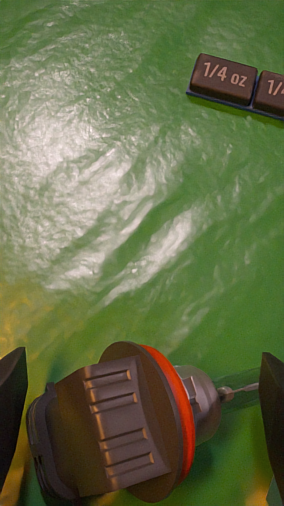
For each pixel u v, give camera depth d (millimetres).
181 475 106
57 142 158
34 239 149
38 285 145
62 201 153
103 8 175
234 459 133
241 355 141
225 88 160
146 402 106
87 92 164
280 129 164
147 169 157
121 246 149
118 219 152
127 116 162
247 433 135
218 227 152
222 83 161
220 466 132
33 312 142
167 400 102
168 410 102
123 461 99
